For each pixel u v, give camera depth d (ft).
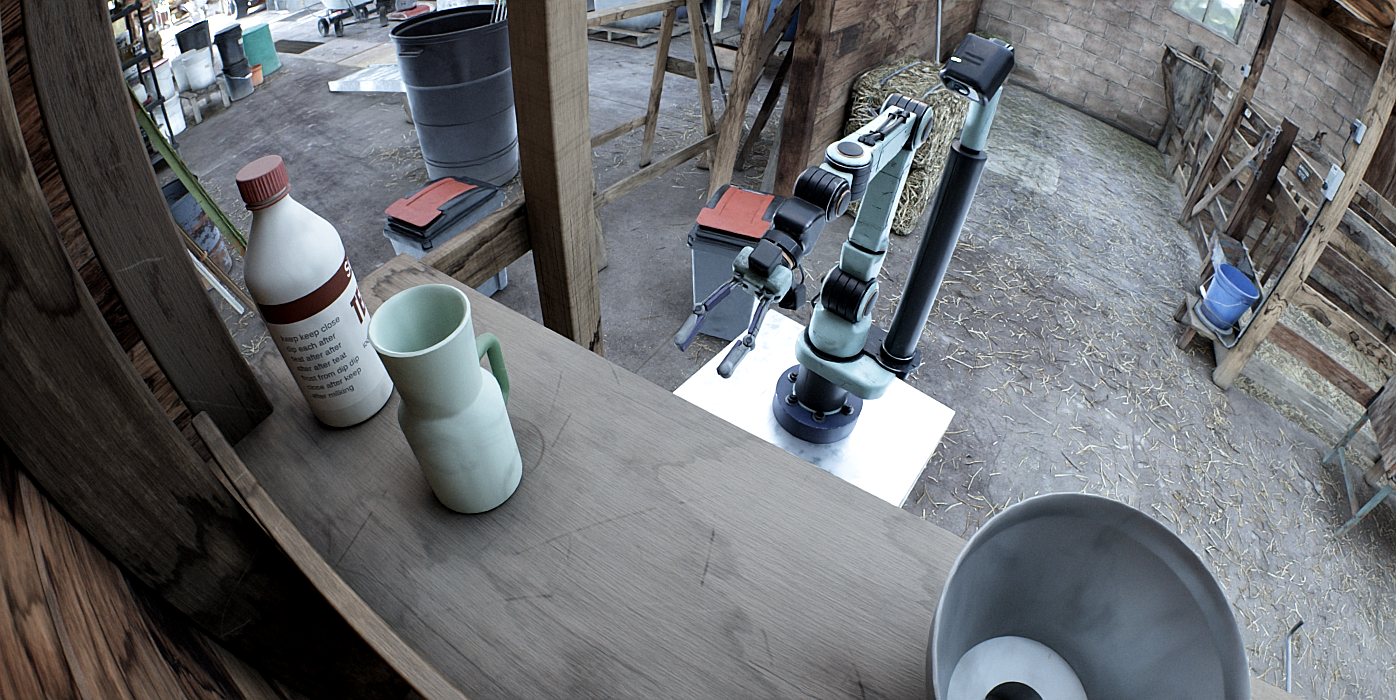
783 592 1.121
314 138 11.142
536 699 0.930
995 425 6.767
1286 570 5.367
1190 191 11.607
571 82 1.771
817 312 3.179
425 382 0.899
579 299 2.416
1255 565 5.445
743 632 1.059
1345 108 10.627
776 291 1.796
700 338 7.352
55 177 1.092
